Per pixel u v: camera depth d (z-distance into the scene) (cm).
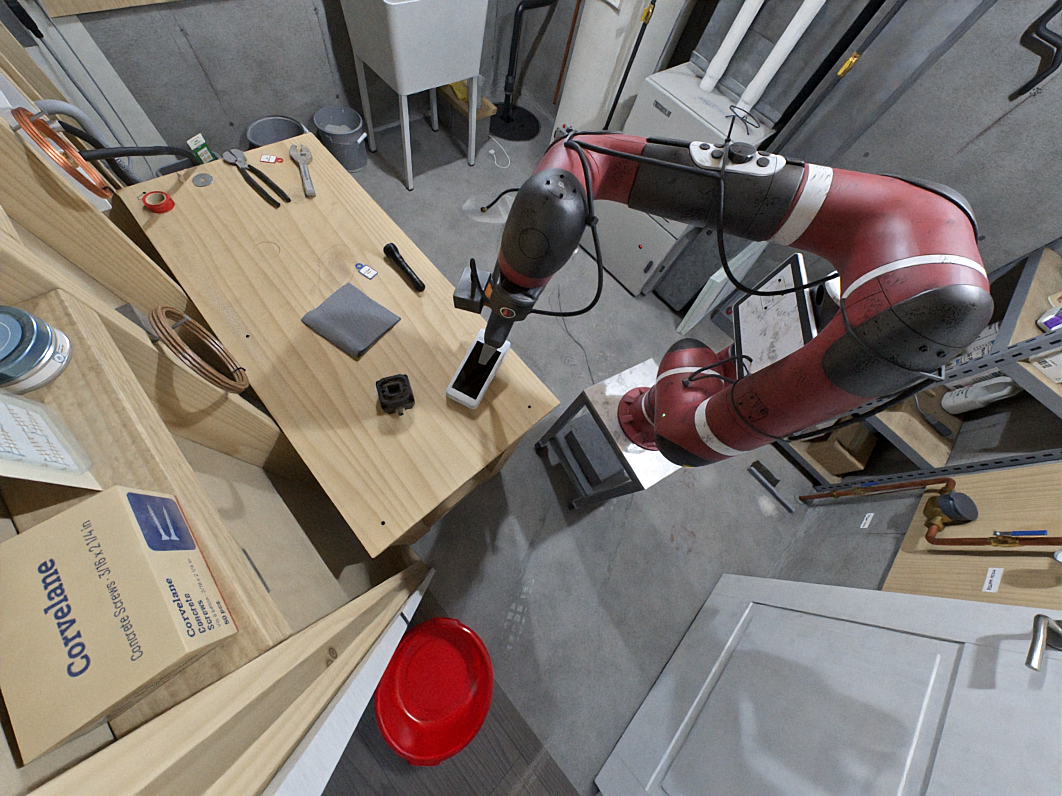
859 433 173.7
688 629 148.4
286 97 189.3
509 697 128.9
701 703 116.1
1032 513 102.3
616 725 131.1
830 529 158.2
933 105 140.8
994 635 74.6
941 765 65.9
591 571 150.8
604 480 134.2
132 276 68.0
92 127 83.4
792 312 59.9
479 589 140.9
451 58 173.3
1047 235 138.0
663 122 148.9
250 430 63.8
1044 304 121.1
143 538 20.6
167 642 18.7
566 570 149.3
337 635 32.7
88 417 26.8
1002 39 122.2
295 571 57.3
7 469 19.9
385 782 114.5
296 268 85.4
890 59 105.1
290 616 46.8
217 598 23.3
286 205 92.3
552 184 37.8
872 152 160.4
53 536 19.6
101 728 20.4
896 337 33.0
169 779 12.9
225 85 169.8
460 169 235.1
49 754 17.7
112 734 20.7
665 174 42.8
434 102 229.1
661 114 147.7
